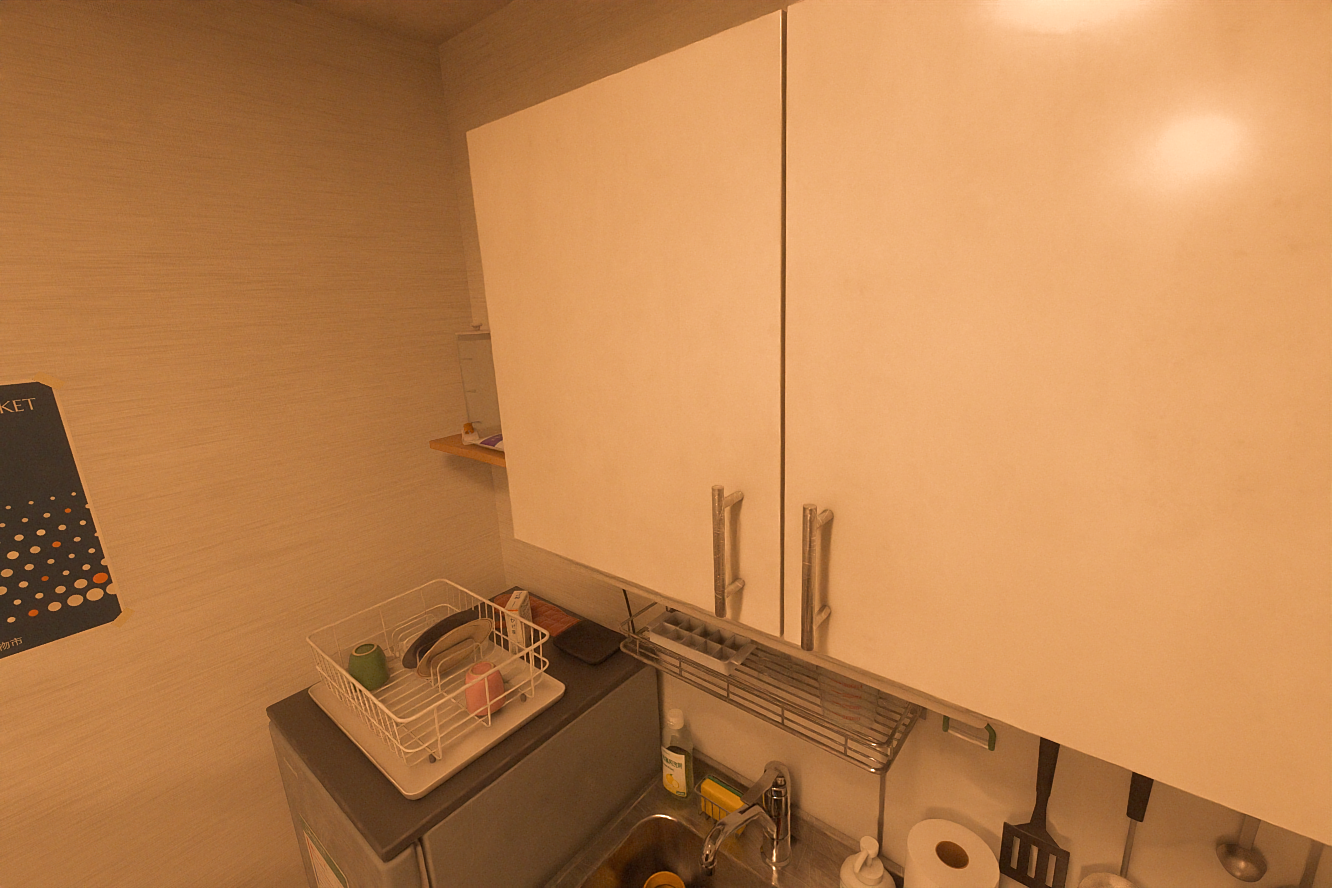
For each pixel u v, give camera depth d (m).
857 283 0.460
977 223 0.399
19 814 0.927
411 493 1.364
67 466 0.919
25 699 0.916
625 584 0.793
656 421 0.633
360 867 0.868
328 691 1.123
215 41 0.992
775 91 0.469
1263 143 0.307
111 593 0.978
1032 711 0.447
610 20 0.973
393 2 1.088
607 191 0.606
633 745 1.192
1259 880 0.658
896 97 0.414
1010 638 0.445
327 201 1.153
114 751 1.008
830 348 0.487
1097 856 0.764
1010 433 0.414
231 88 1.017
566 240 0.661
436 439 1.281
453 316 1.389
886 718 0.856
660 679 1.269
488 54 1.182
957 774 0.865
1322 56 0.289
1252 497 0.340
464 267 1.395
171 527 1.029
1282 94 0.299
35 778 0.936
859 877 0.916
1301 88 0.295
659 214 0.569
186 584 1.056
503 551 1.578
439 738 0.898
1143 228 0.345
